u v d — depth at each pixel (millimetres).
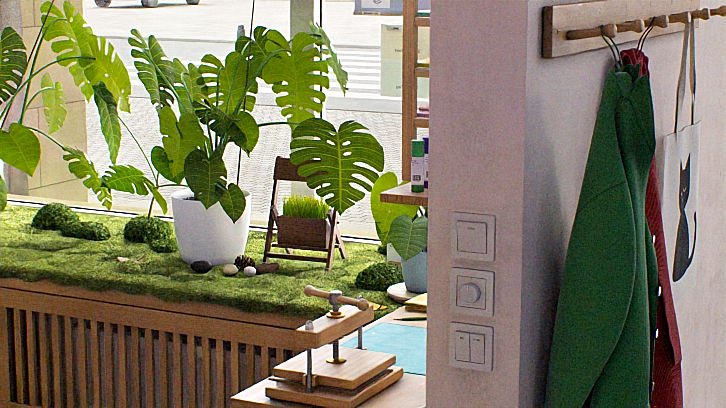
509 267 2418
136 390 4620
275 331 4328
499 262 2426
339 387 2722
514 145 2378
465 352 2473
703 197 3605
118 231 5355
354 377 2722
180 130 4748
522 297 2424
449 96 2419
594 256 2432
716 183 3728
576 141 2622
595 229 2431
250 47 4806
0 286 4834
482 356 2459
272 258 4906
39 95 7589
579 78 2606
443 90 2422
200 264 4695
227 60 4856
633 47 2912
